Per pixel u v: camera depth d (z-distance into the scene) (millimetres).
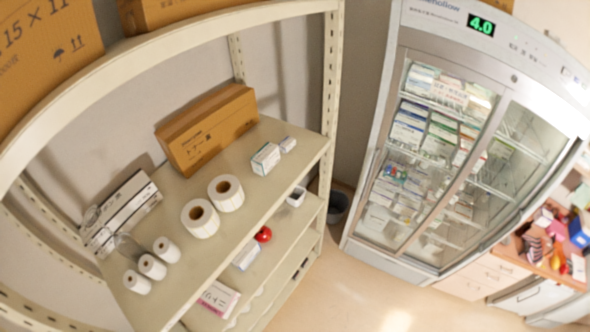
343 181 2117
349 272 1541
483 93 615
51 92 133
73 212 406
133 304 339
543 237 671
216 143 685
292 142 706
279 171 647
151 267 370
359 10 1032
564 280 402
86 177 437
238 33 691
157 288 383
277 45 978
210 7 308
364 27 1091
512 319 868
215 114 632
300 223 934
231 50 737
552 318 466
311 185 2191
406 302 1299
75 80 119
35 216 268
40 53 97
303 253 1199
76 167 399
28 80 94
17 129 76
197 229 455
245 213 546
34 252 250
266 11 277
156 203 561
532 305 675
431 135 757
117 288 359
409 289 1373
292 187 625
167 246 411
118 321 598
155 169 680
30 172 248
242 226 518
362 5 1000
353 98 1474
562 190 694
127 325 652
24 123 79
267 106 1123
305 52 1205
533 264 585
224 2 324
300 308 1352
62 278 349
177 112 682
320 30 1234
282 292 1347
